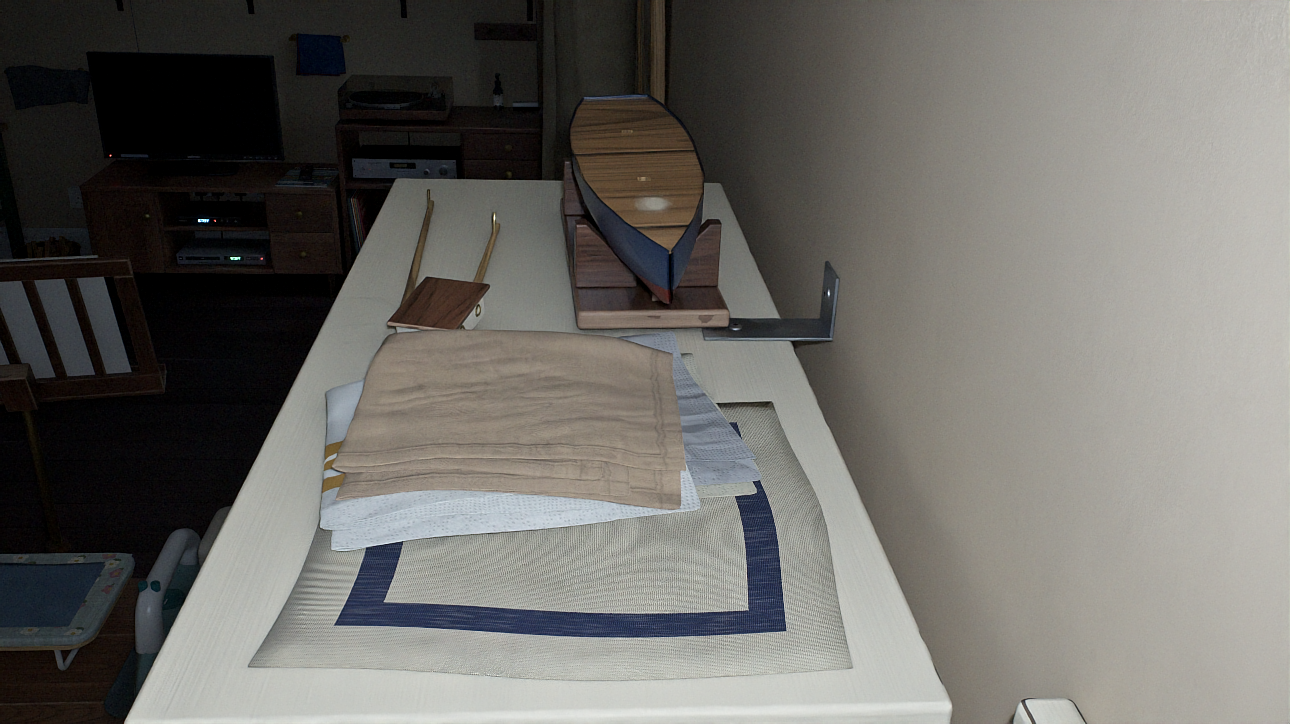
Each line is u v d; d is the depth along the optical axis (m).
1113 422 0.323
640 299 0.673
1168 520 0.294
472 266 0.755
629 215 0.634
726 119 1.106
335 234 4.671
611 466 0.494
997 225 0.411
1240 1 0.263
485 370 0.562
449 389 0.546
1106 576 0.327
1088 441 0.339
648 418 0.535
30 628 1.539
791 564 0.453
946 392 0.465
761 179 0.907
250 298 4.815
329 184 4.641
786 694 0.385
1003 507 0.405
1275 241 0.250
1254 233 0.257
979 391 0.428
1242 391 0.262
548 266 0.760
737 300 0.716
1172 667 0.292
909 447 0.515
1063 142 0.356
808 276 0.731
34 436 1.974
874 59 0.575
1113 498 0.323
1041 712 0.339
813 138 0.716
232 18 4.720
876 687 0.390
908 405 0.517
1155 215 0.300
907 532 0.518
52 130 4.862
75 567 1.663
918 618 0.502
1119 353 0.320
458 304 0.635
